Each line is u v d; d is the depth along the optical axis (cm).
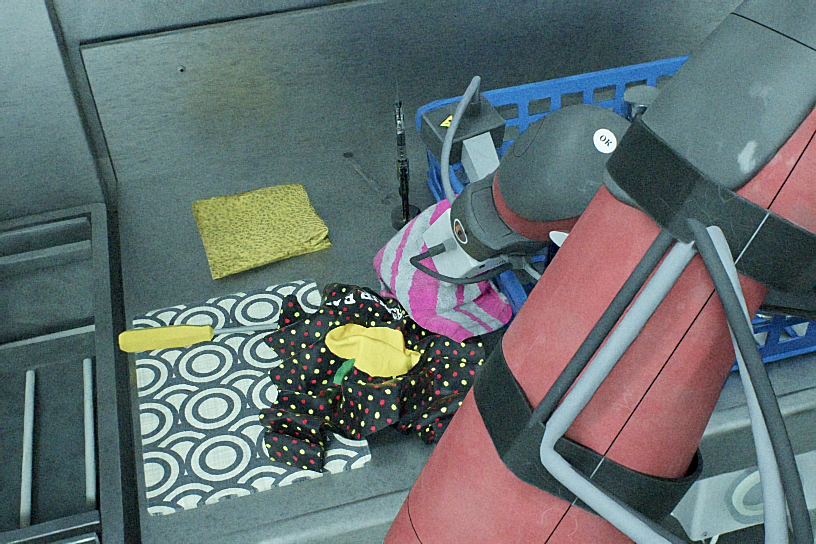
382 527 88.6
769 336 100.6
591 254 37.5
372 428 94.8
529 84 132.5
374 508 88.6
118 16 126.5
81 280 139.4
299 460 93.6
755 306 35.8
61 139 128.5
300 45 133.1
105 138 133.7
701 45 37.5
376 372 99.2
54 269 137.2
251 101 136.1
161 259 123.3
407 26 135.5
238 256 120.7
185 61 130.2
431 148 93.0
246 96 135.4
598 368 35.1
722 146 33.8
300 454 93.1
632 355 35.8
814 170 32.9
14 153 127.9
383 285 114.2
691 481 39.3
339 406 100.1
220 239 123.6
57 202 133.6
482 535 39.6
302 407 99.2
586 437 37.0
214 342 109.9
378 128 143.8
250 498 93.0
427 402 100.8
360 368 98.1
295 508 91.8
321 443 94.6
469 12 136.7
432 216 110.2
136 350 107.8
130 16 126.9
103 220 131.5
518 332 40.3
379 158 139.0
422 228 109.7
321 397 99.1
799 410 95.2
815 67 32.7
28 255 125.5
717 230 33.0
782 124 32.8
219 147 138.9
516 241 83.0
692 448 38.8
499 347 41.5
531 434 37.0
